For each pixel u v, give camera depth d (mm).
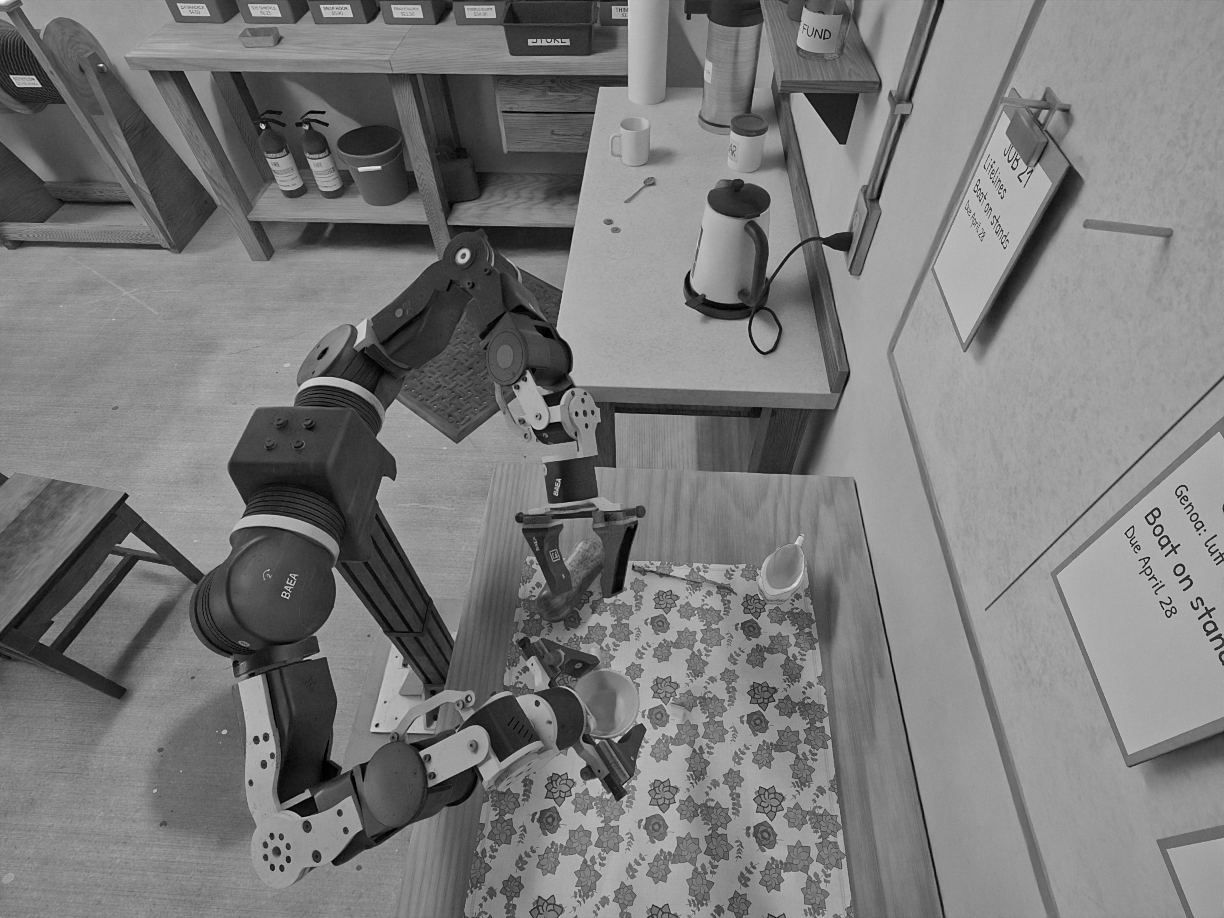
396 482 2171
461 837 775
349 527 701
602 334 1298
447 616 1365
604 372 1231
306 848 543
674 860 756
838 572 984
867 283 1073
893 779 806
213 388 2459
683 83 2680
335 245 3028
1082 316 504
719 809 788
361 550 725
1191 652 369
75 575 1552
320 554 647
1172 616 383
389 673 1282
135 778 1618
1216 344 384
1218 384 381
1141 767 428
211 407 2398
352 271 2901
